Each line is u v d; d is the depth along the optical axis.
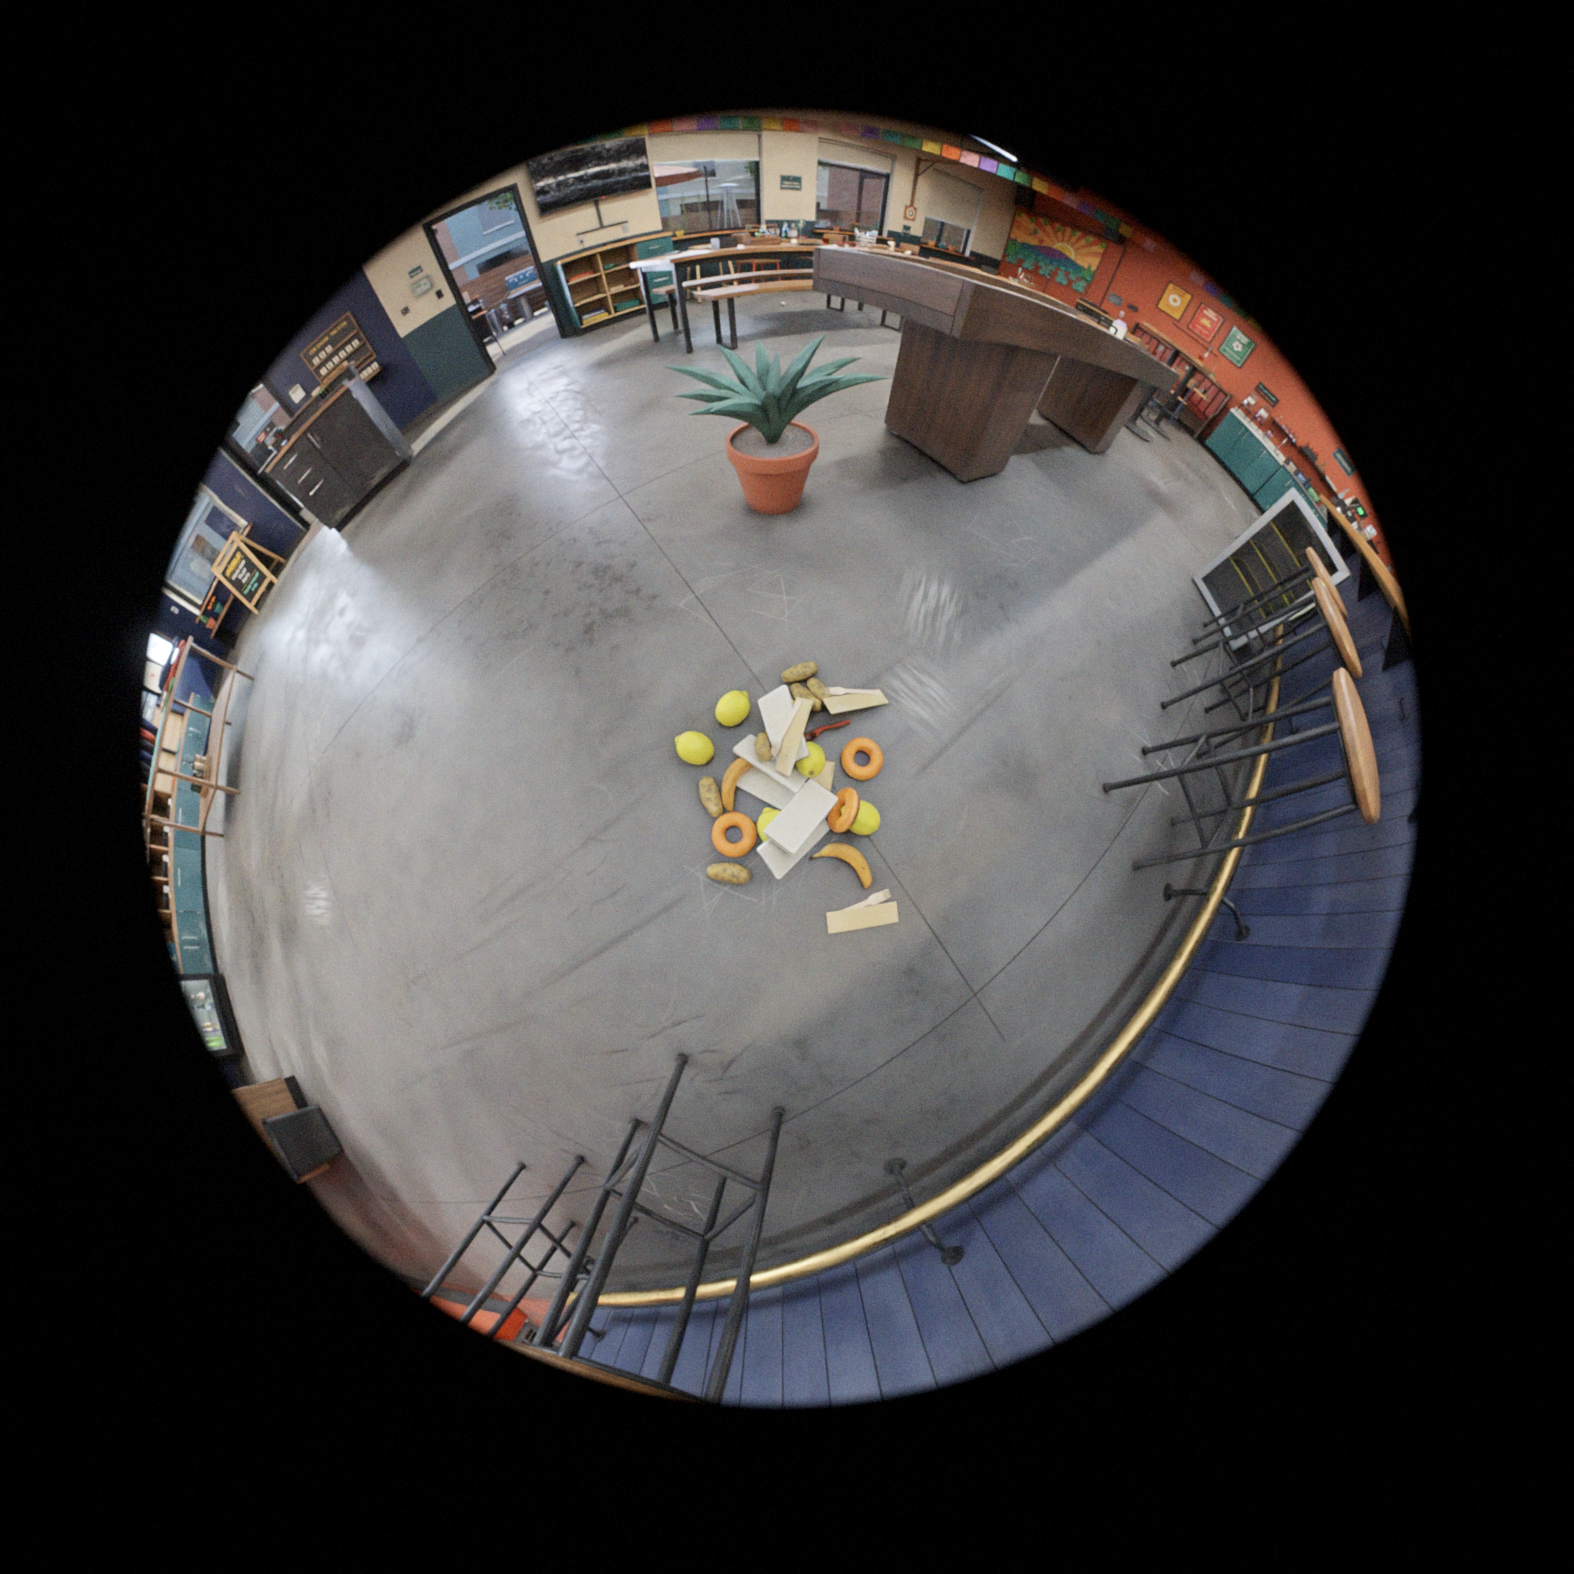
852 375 0.656
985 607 1.037
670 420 1.348
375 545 1.278
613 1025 0.739
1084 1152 0.406
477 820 0.867
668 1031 0.740
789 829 0.776
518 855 0.845
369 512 1.433
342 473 1.093
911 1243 0.423
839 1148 0.647
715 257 1.026
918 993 0.764
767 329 1.823
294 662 1.086
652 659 0.985
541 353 2.073
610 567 1.080
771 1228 0.555
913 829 0.867
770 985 0.775
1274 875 0.497
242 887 0.692
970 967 0.776
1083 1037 0.695
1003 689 0.963
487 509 1.231
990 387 0.787
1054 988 0.745
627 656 0.989
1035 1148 0.518
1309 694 0.393
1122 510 1.272
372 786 0.887
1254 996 0.337
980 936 0.795
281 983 0.598
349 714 0.967
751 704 0.948
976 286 0.352
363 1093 0.539
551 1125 0.636
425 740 0.931
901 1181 0.549
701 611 1.024
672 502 1.160
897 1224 0.413
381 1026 0.656
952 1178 0.582
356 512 1.456
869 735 0.927
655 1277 0.449
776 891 0.833
